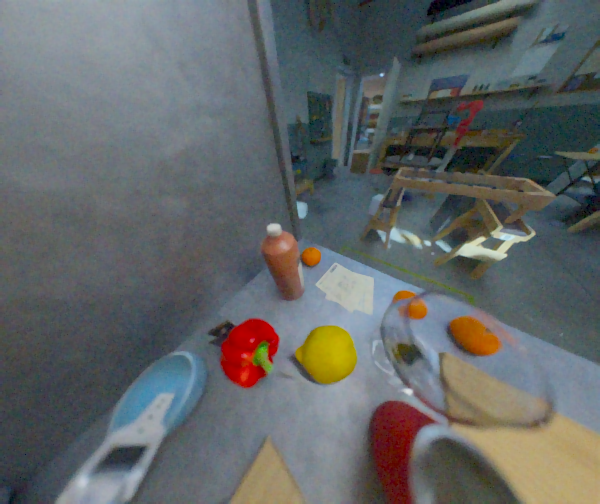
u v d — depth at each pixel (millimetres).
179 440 178
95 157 123
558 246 1493
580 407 182
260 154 253
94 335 161
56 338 140
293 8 1684
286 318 284
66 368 153
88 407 180
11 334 120
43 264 120
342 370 177
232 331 214
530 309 1036
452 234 1654
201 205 204
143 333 201
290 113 2189
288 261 210
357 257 1518
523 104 2354
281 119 244
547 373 207
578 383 198
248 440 175
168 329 229
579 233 1629
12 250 108
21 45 88
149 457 121
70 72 103
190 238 207
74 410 170
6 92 90
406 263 1422
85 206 127
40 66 94
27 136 99
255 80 204
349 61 2935
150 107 137
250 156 239
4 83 88
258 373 193
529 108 2345
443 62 2535
